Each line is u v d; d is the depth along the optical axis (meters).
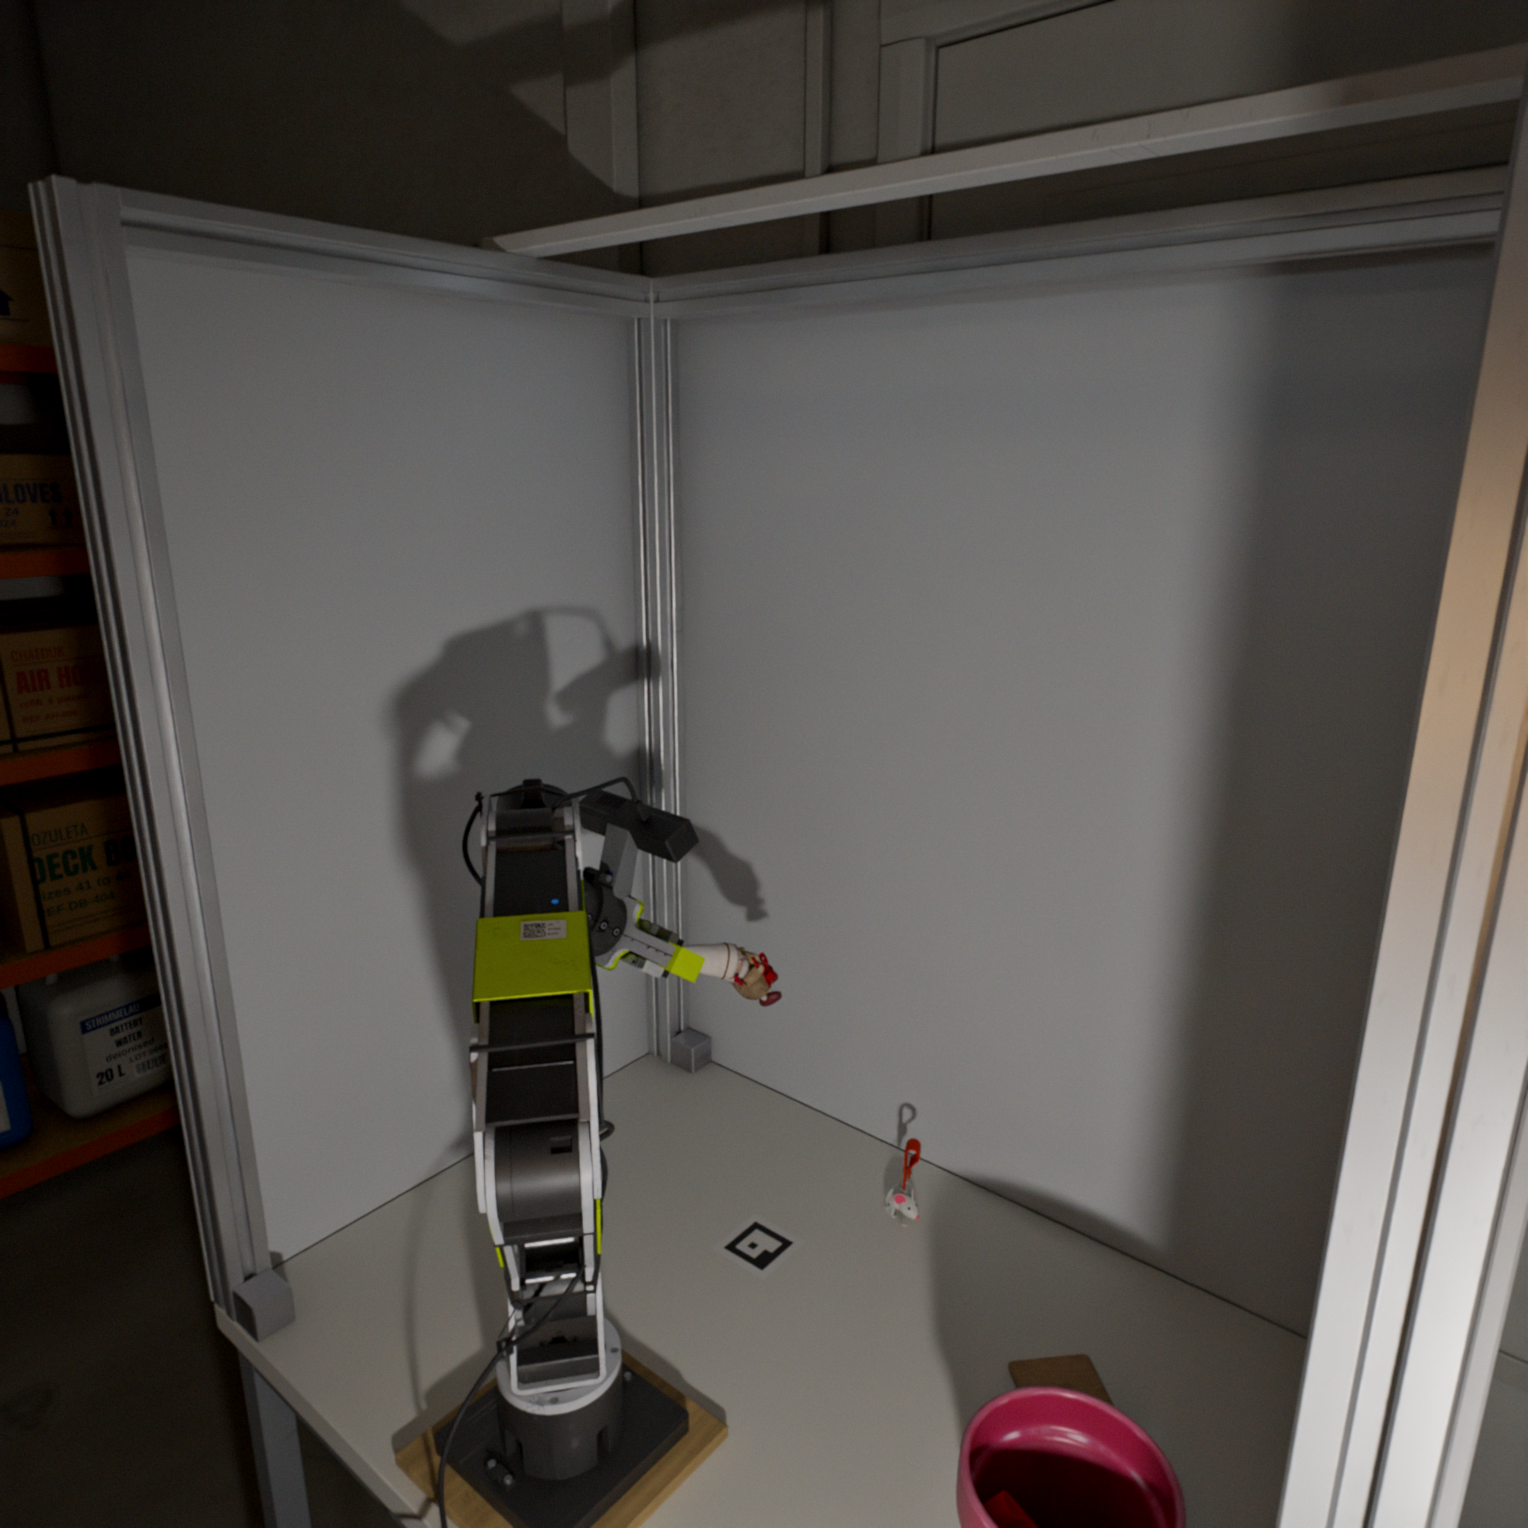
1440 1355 0.311
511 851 0.775
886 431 1.048
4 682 2.280
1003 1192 1.150
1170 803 0.946
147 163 2.269
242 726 0.930
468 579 1.080
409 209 1.696
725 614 1.229
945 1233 1.097
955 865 1.102
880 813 1.148
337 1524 1.755
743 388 1.146
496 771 1.149
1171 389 0.874
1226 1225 0.996
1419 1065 0.303
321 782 0.996
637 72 1.331
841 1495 0.821
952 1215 1.123
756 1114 1.292
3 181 2.523
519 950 0.678
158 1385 2.014
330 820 1.010
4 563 2.184
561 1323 0.853
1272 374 0.826
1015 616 1.003
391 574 1.014
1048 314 0.925
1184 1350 0.955
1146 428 0.893
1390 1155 0.309
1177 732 0.929
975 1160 1.165
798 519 1.136
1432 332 0.757
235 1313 0.977
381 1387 0.913
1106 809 0.985
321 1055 1.046
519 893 0.731
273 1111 1.017
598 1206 0.685
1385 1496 0.331
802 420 1.107
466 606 1.084
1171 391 0.875
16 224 2.176
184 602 0.876
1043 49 1.002
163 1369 2.049
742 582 1.203
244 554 0.906
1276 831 0.894
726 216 0.846
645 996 1.399
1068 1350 0.955
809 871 1.229
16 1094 2.447
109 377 0.780
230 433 0.880
